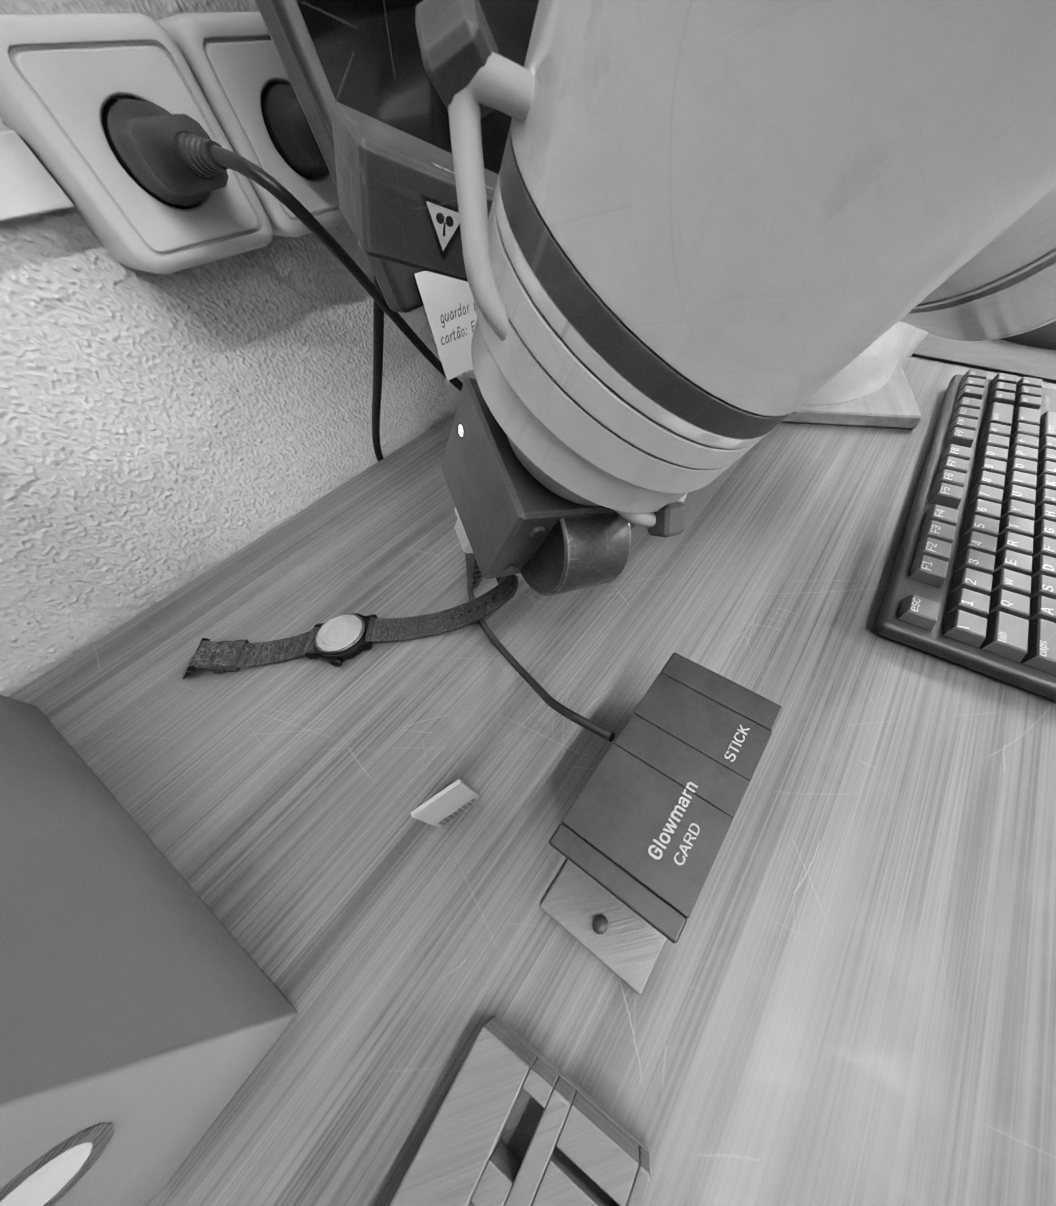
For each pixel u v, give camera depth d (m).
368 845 0.198
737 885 0.179
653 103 0.060
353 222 0.129
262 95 0.237
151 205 0.219
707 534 0.308
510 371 0.104
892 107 0.053
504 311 0.096
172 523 0.315
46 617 0.282
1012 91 0.052
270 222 0.264
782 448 0.367
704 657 0.246
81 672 0.270
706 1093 0.144
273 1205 0.135
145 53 0.199
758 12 0.051
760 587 0.275
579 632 0.263
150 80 0.203
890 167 0.058
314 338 0.338
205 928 0.173
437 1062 0.153
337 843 0.199
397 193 0.121
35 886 0.139
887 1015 0.152
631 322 0.082
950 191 0.061
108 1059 0.106
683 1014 0.156
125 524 0.294
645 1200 0.131
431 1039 0.156
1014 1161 0.131
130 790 0.221
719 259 0.070
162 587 0.327
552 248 0.081
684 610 0.268
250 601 0.298
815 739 0.213
